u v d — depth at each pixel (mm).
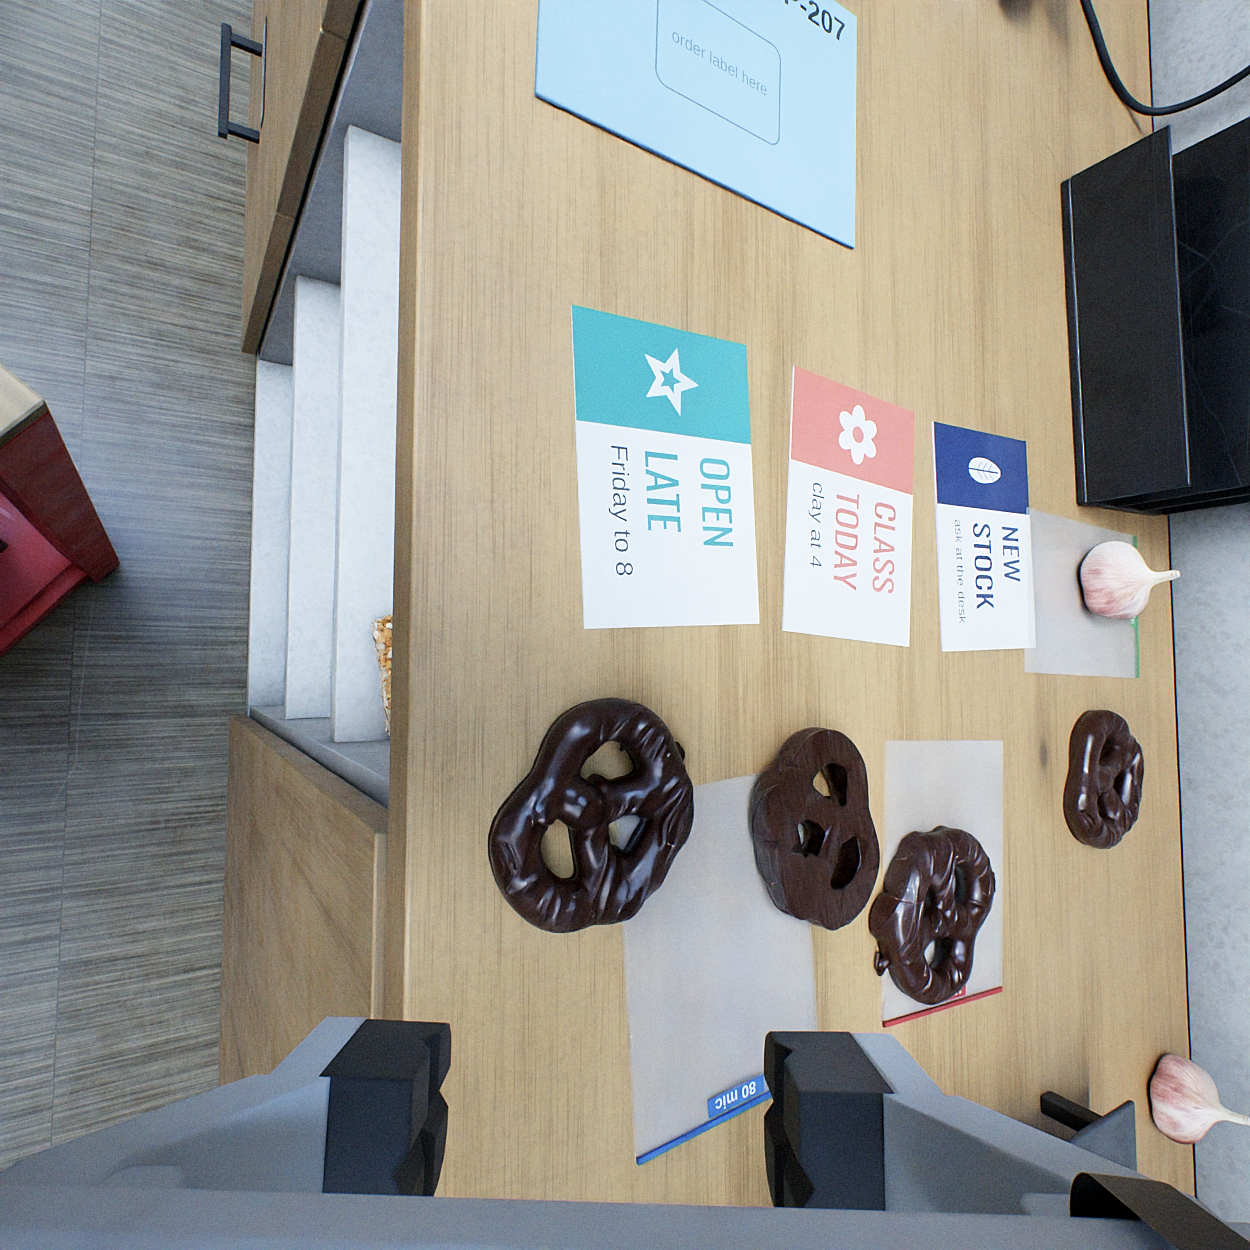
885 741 413
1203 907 584
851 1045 82
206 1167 61
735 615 358
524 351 305
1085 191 527
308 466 759
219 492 1043
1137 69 621
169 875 990
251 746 708
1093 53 581
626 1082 315
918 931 387
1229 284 487
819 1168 71
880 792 408
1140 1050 547
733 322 367
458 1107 276
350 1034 82
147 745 984
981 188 489
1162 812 583
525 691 298
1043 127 535
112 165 994
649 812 308
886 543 419
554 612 307
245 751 757
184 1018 992
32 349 939
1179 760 600
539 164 313
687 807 311
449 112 293
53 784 930
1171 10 622
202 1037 1002
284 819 506
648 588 331
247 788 728
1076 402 533
